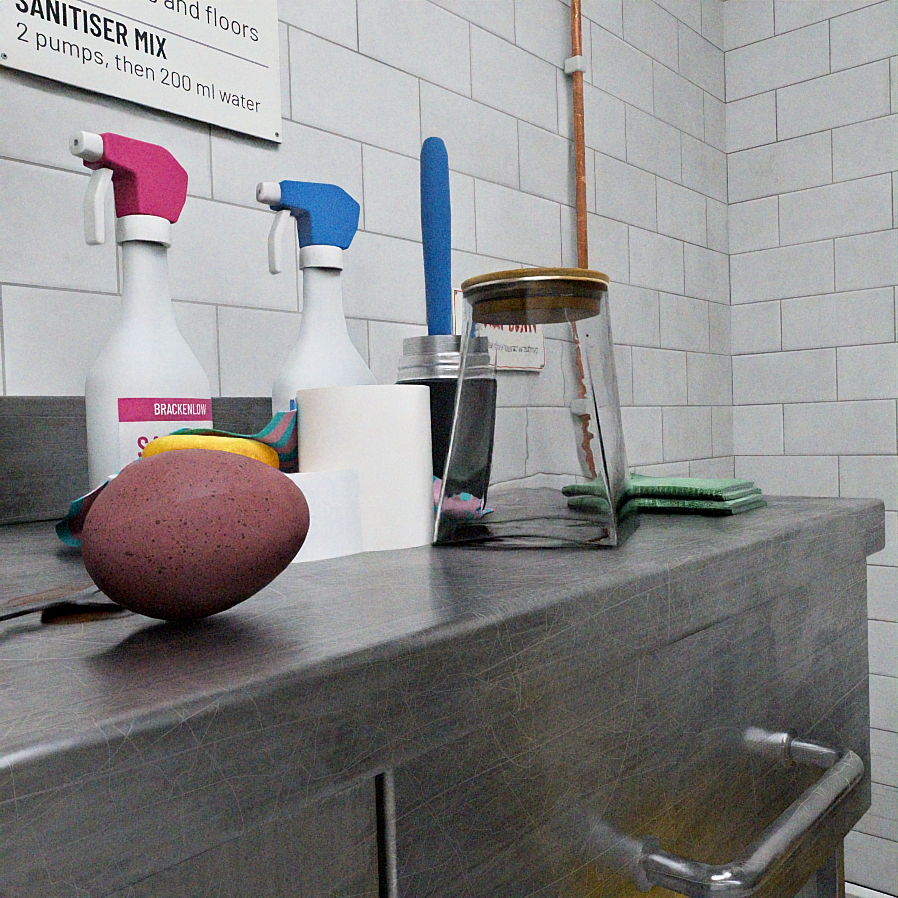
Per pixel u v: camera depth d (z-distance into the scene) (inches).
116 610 12.78
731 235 68.22
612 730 15.03
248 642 10.56
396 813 11.05
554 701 13.71
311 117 36.66
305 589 14.00
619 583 14.36
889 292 60.93
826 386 63.96
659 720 16.30
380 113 39.72
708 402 65.38
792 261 65.22
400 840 11.10
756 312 67.16
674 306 61.36
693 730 17.36
